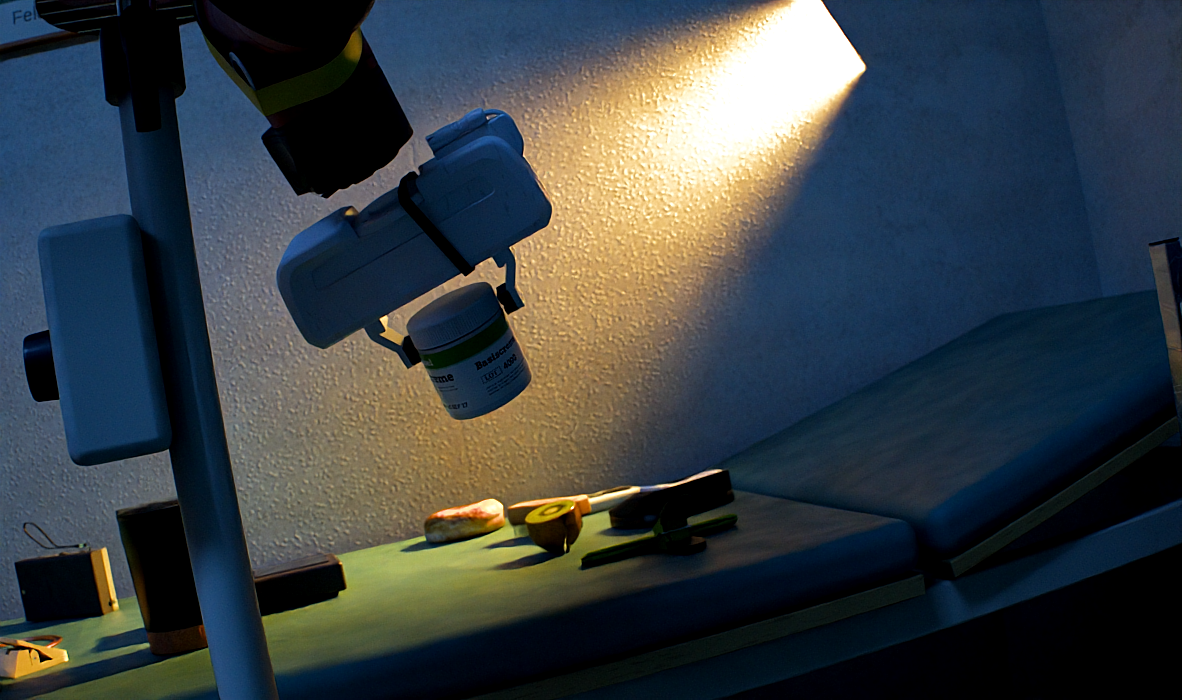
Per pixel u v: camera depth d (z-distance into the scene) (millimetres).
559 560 952
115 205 1300
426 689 719
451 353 731
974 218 1581
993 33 1609
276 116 665
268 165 1348
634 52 1469
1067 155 1629
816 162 1524
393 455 1368
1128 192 1527
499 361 742
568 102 1444
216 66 1338
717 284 1479
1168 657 1588
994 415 998
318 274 729
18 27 1262
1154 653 1623
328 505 1346
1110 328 1109
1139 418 864
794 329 1502
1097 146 1577
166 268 537
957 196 1576
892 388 1357
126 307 505
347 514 1350
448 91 1407
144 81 494
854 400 1396
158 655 832
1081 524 1601
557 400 1420
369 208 729
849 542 800
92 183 1294
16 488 1254
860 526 823
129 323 505
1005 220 1594
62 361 493
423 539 1285
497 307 748
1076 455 846
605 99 1456
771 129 1510
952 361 1346
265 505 1327
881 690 1508
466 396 743
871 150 1546
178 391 535
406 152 1390
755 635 779
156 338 532
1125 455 864
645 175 1464
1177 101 1384
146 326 510
